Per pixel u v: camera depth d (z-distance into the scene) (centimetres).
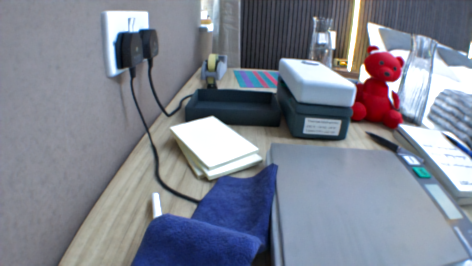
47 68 17.0
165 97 55.0
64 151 20.8
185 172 29.6
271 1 225.2
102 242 19.2
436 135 37.5
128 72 34.4
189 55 77.2
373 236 17.1
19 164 14.6
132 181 27.4
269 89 63.7
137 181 27.5
